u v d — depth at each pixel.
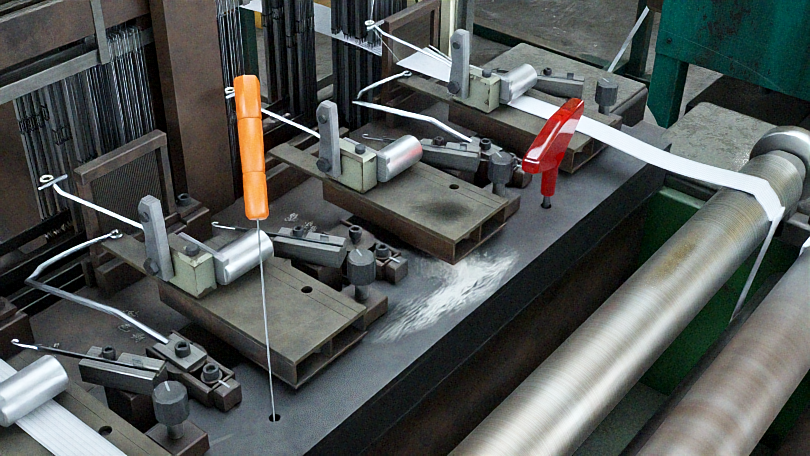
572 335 0.532
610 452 0.789
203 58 0.617
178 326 0.587
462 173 0.672
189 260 0.531
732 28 1.715
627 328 0.529
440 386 0.581
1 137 0.781
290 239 0.583
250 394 0.520
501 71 0.764
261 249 0.553
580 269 0.701
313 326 0.528
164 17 0.581
